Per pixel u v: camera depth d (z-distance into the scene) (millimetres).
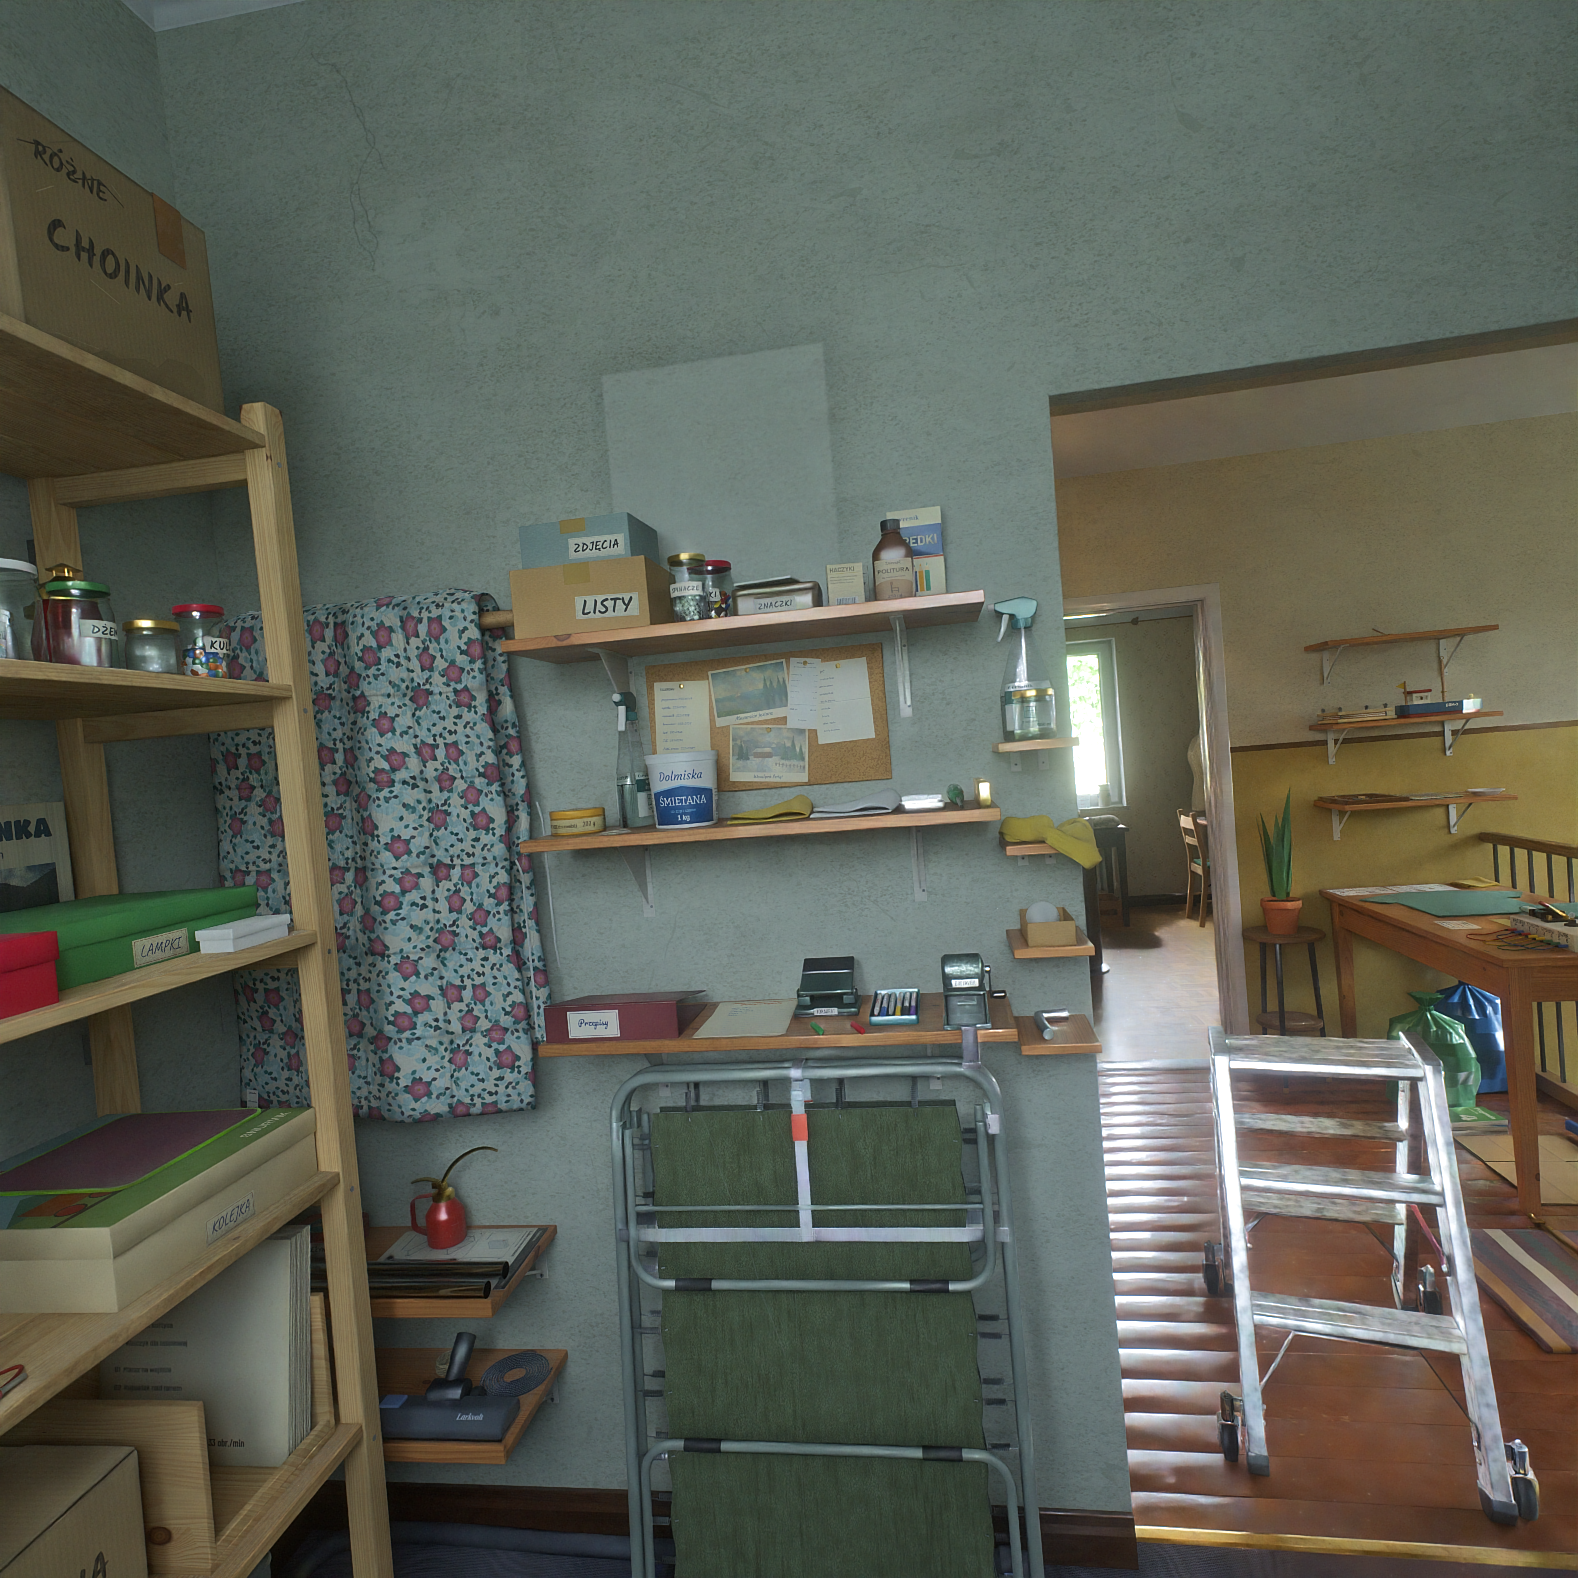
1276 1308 1949
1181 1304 2459
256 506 1446
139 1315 1112
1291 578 3945
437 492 1836
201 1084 1776
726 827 1534
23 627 1500
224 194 1874
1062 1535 1726
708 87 1720
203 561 1880
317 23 1828
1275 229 1588
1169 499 4003
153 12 1870
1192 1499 1851
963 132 1657
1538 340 1608
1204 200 1603
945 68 1656
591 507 1790
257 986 1766
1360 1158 3176
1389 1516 1783
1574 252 1524
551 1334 1882
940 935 1727
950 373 1678
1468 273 1548
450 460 1829
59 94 1653
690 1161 1670
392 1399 1705
